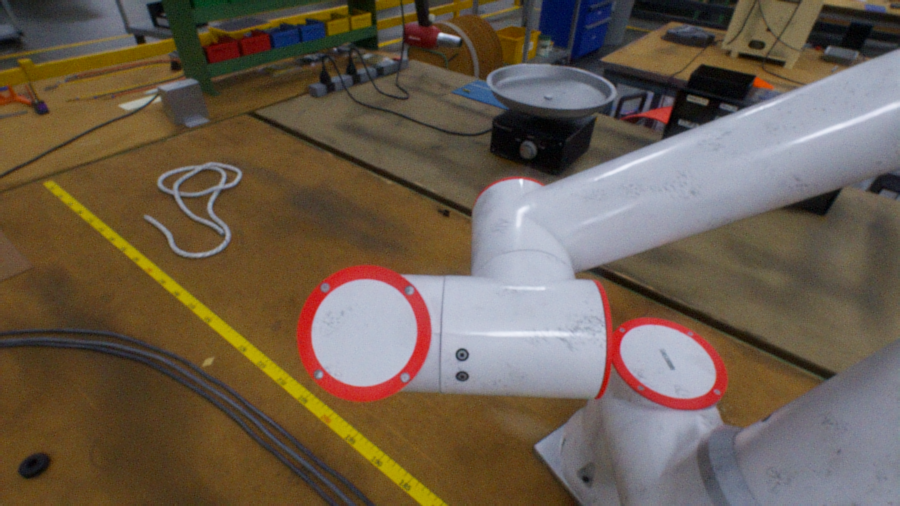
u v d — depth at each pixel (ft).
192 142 4.253
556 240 1.147
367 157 4.175
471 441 2.118
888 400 0.928
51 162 3.870
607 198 1.112
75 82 5.225
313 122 4.700
